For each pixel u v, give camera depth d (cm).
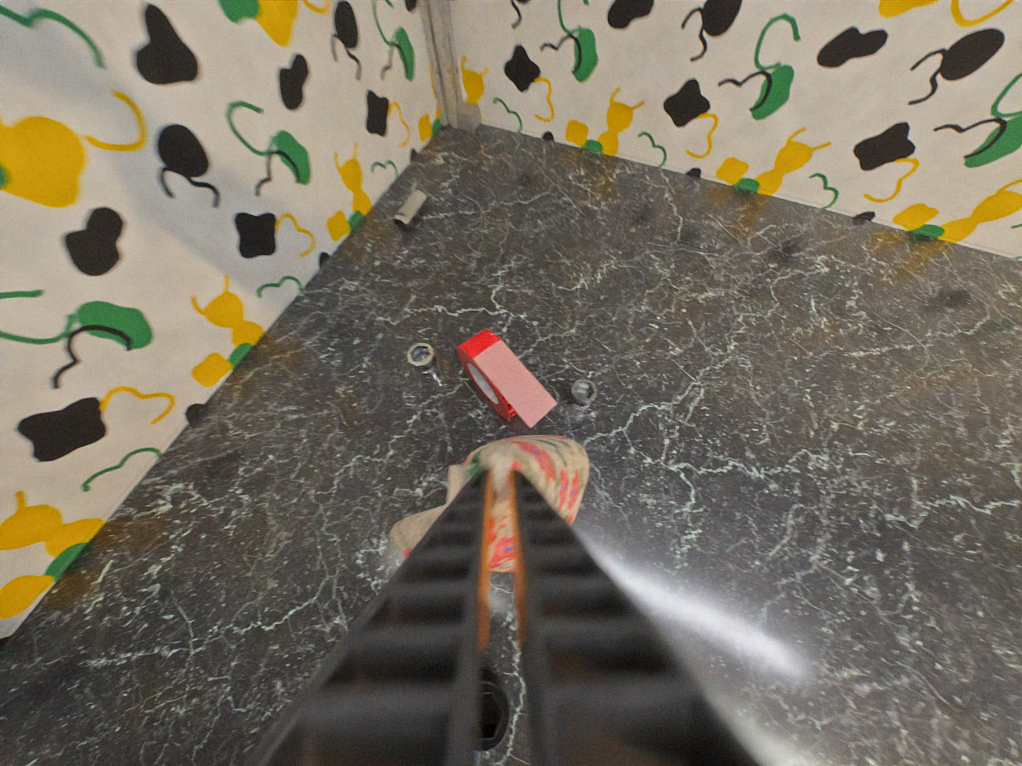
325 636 37.1
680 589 38.2
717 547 39.8
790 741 32.8
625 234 60.3
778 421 45.8
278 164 46.2
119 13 29.1
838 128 52.0
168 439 46.0
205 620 37.9
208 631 37.5
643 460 44.1
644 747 5.4
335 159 53.9
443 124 74.3
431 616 7.6
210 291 44.2
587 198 64.2
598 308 53.9
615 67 57.0
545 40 57.7
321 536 41.3
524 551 8.8
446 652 6.3
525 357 50.7
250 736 33.8
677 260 57.6
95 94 29.6
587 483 43.1
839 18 43.3
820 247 58.1
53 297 31.7
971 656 35.0
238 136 40.7
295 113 45.8
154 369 41.5
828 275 55.7
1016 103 43.0
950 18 39.8
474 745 5.4
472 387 48.9
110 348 36.9
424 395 48.5
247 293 48.8
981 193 51.4
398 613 7.6
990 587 37.5
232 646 36.9
